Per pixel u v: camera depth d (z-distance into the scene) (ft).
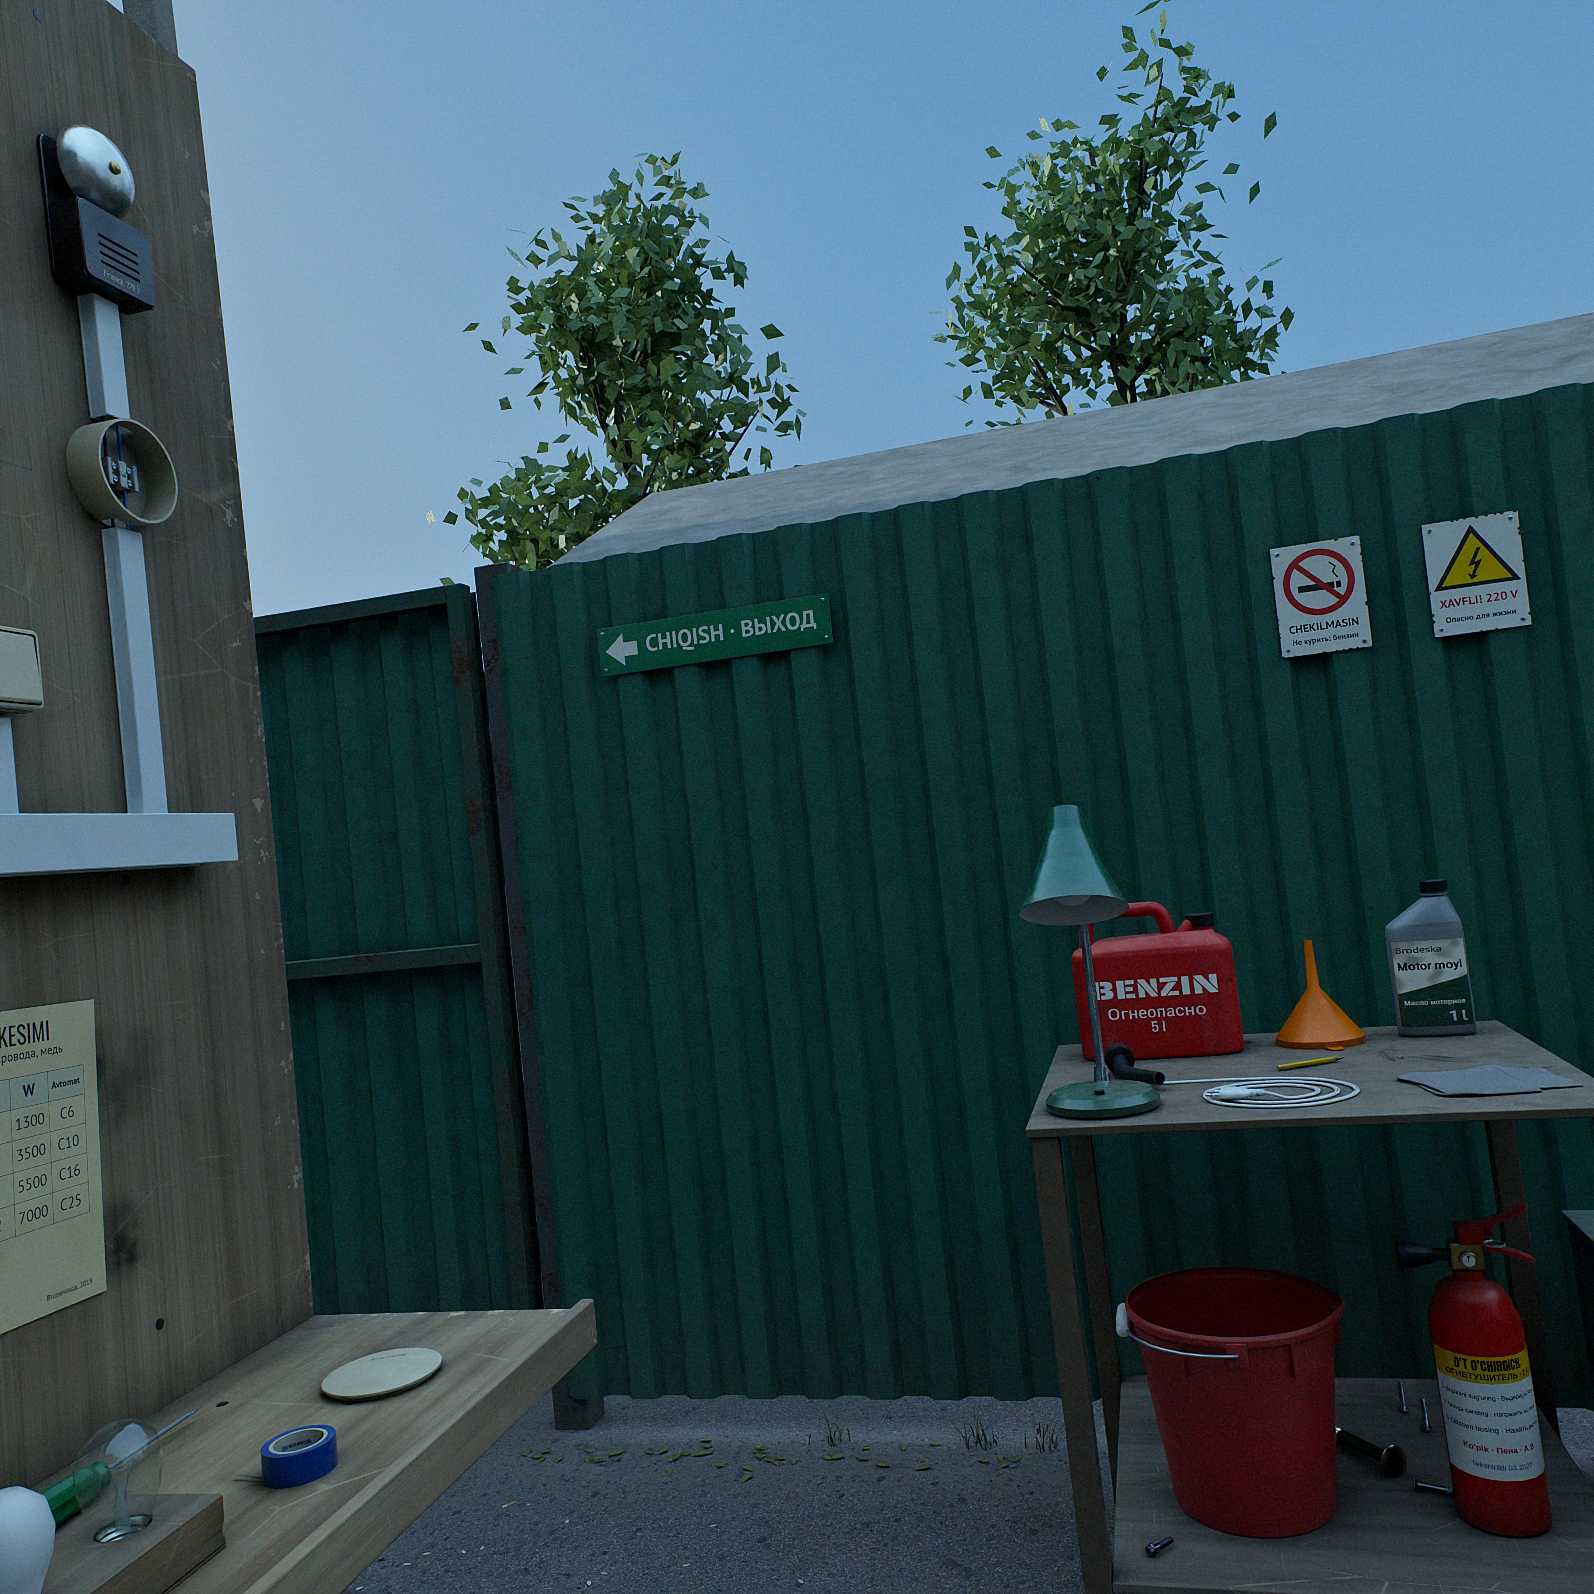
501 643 9.191
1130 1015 6.815
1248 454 7.895
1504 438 7.591
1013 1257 8.231
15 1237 2.957
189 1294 3.434
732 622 8.709
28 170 3.361
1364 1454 6.281
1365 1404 6.779
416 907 9.526
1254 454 7.886
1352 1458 6.254
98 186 3.438
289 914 9.865
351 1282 9.623
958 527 8.400
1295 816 7.802
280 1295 3.762
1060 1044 8.199
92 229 3.397
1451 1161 7.625
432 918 9.525
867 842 8.527
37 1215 3.017
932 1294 8.331
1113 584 8.088
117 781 3.385
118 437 3.497
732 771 8.776
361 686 9.706
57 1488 2.744
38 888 3.117
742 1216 8.662
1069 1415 5.491
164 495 3.582
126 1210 3.264
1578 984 7.469
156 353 3.715
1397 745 7.719
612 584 8.952
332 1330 3.731
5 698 2.962
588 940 8.974
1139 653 8.043
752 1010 8.721
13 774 3.023
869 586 8.486
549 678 9.130
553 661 9.124
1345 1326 7.708
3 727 3.012
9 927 3.030
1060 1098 5.699
